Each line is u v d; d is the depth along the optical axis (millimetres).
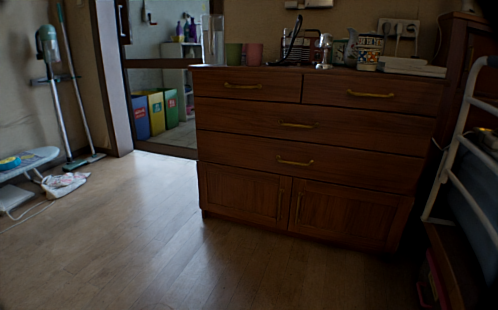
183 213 1295
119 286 867
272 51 1259
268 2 1176
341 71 772
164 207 1344
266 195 1047
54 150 1556
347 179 887
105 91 1769
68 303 781
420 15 963
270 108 895
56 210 1288
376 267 951
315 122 855
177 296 841
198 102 994
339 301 817
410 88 708
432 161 953
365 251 1021
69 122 1874
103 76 1720
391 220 886
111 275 912
